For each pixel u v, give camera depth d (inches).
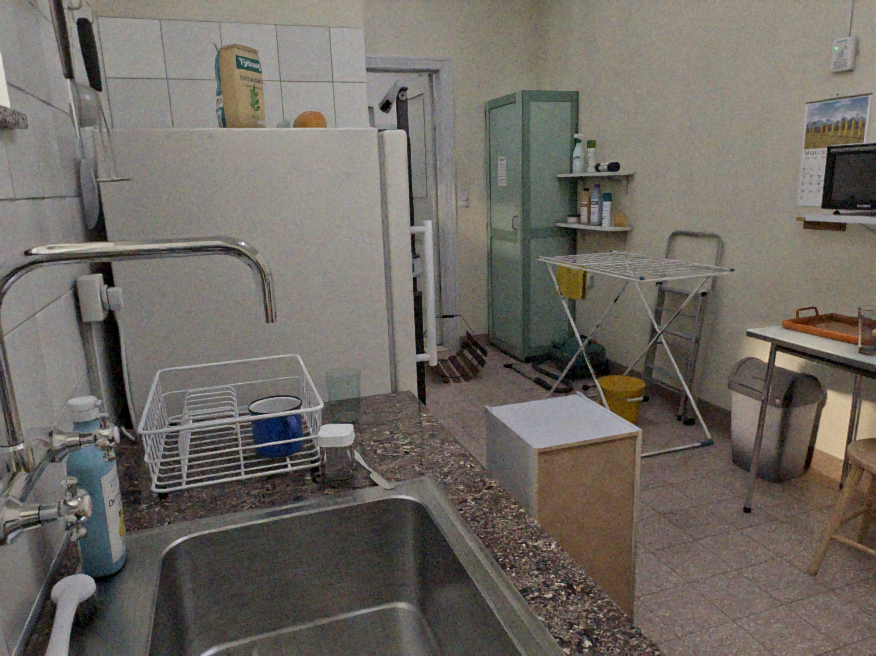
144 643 25.69
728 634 74.06
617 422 71.40
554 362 178.19
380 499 37.00
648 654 24.34
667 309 148.18
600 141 166.64
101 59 64.50
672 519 99.15
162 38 66.74
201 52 68.14
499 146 184.45
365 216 53.06
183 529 34.22
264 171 49.73
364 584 37.38
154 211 47.75
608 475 69.21
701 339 132.28
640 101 149.59
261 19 69.38
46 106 40.28
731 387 114.13
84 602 27.14
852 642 72.18
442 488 38.04
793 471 110.17
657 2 140.56
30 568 28.47
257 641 35.33
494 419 74.85
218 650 34.73
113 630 26.51
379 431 47.11
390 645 34.69
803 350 85.89
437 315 206.47
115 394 52.52
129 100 66.84
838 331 91.17
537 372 176.52
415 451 43.40
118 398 53.63
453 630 32.09
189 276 49.49
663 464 118.02
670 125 140.72
